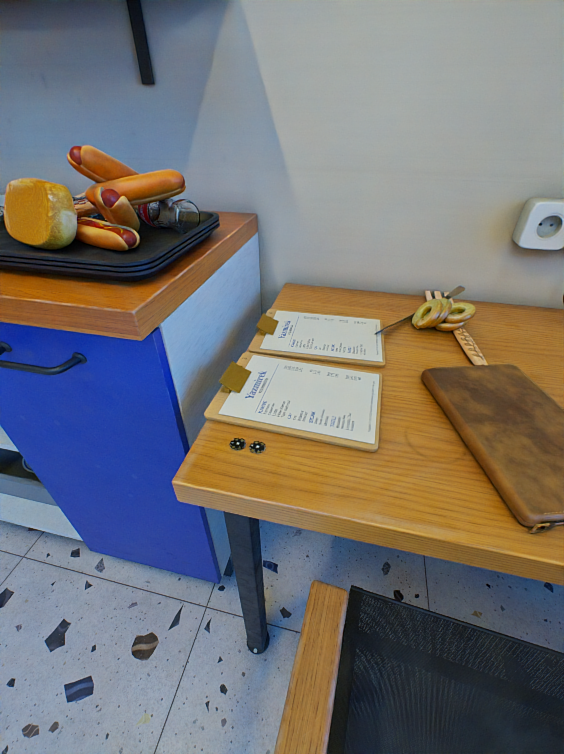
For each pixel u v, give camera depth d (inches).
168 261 18.25
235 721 30.10
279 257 32.09
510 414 17.63
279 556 41.33
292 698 12.32
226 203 30.23
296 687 12.56
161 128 27.84
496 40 20.93
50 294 16.45
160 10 23.54
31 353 19.85
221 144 27.57
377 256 30.07
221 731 29.61
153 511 28.55
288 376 20.96
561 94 21.68
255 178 28.51
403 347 24.18
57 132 29.82
